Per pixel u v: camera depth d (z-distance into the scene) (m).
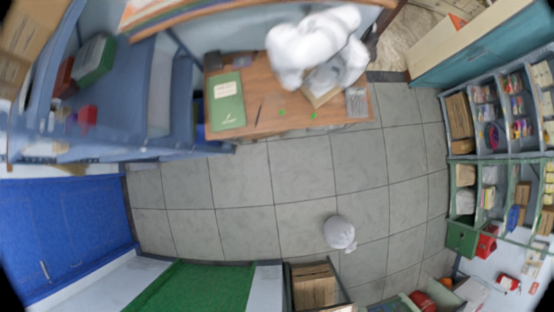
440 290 1.198
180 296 1.025
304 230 1.628
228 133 0.942
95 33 0.438
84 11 0.290
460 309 0.696
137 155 0.829
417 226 1.604
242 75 0.964
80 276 0.607
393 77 1.725
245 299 1.007
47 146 0.627
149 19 0.317
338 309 0.846
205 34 0.767
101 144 0.306
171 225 1.640
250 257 1.612
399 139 1.677
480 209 1.064
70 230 0.762
